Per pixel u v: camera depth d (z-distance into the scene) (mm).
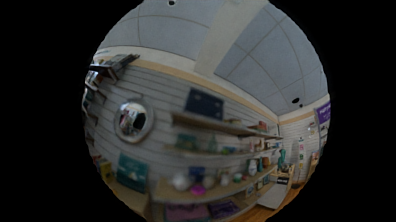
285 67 636
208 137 726
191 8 346
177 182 325
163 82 724
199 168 538
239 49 700
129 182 224
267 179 659
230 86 1231
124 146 359
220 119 556
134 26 347
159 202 270
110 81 402
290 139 1379
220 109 590
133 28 370
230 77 1170
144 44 721
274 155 1203
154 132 533
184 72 881
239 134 883
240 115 1048
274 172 741
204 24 549
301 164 575
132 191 181
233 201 416
